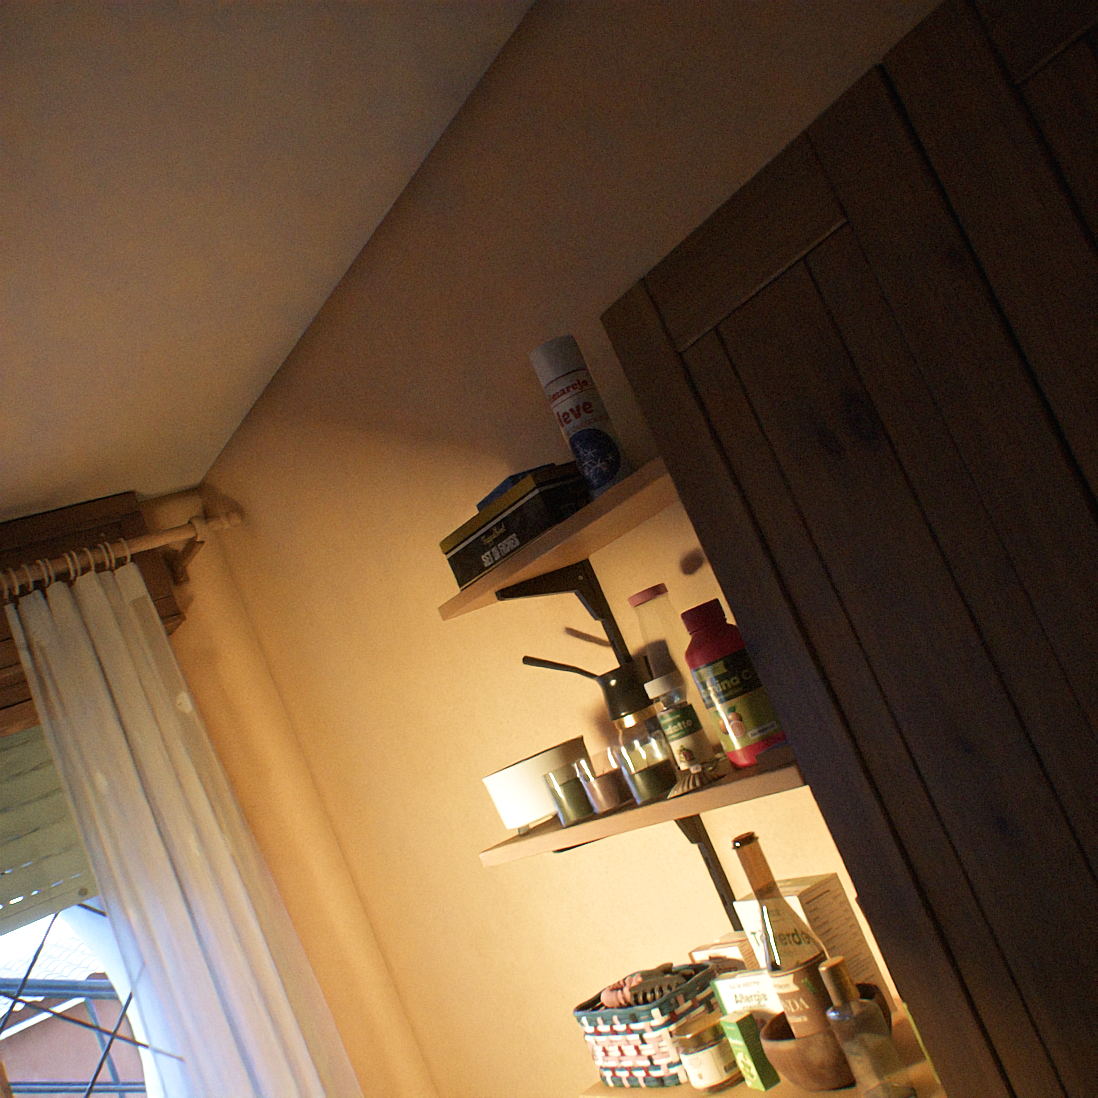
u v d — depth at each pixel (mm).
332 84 1461
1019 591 734
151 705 2560
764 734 1228
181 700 2349
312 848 2638
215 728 2620
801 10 1180
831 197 762
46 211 1468
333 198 1733
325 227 1808
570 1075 2113
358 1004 2583
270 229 1744
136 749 2375
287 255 1844
